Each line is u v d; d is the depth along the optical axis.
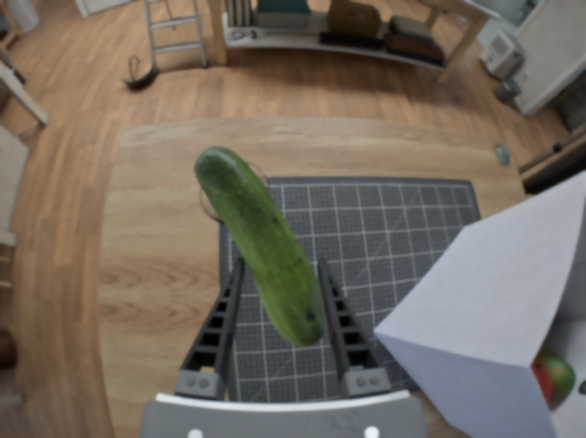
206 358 0.114
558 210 0.222
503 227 0.339
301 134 0.525
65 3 2.065
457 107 1.869
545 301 0.152
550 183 0.620
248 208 0.165
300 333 0.172
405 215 0.495
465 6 1.117
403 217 0.494
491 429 0.222
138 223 0.437
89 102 1.512
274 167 0.497
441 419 0.384
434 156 0.553
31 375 0.919
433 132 0.576
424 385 0.366
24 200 1.238
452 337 0.236
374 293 0.445
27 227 1.194
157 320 0.394
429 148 0.558
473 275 0.311
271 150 0.507
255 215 0.166
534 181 0.579
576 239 0.160
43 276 1.133
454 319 0.263
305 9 1.518
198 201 0.462
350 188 0.498
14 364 0.889
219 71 1.678
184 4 1.962
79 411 0.933
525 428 0.144
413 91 1.837
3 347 0.821
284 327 0.175
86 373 1.024
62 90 1.531
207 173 0.164
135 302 0.397
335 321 0.132
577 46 1.021
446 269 0.407
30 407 0.832
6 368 0.807
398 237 0.481
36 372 0.937
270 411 0.084
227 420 0.078
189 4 1.964
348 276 0.449
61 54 1.672
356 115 1.675
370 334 0.424
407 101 1.788
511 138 1.891
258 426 0.077
